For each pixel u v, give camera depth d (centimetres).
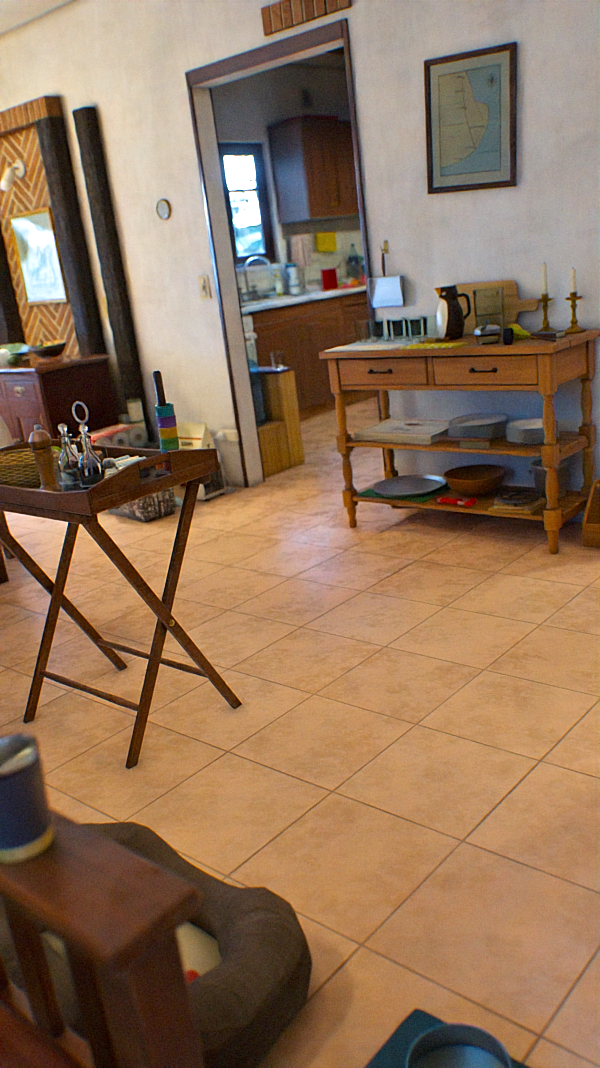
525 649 271.8
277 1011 140.5
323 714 249.0
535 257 355.8
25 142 538.0
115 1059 107.0
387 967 159.6
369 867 185.7
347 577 349.4
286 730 243.1
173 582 237.8
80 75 491.8
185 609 337.9
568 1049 139.4
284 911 154.4
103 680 287.3
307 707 253.9
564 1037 141.5
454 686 255.1
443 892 176.0
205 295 479.6
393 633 294.5
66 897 94.6
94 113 489.9
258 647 297.0
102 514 488.0
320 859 190.0
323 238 744.3
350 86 384.3
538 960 156.9
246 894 158.0
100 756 242.0
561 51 325.6
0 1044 99.6
